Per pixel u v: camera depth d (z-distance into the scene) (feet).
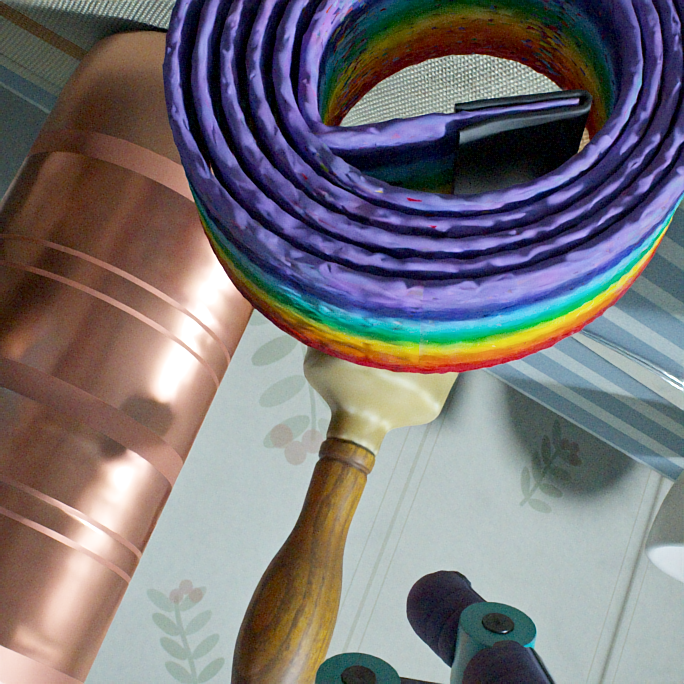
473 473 1.877
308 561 1.141
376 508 1.794
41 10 1.158
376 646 1.763
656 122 0.649
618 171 0.643
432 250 0.631
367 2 0.716
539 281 0.624
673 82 0.657
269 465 1.729
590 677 1.918
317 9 0.683
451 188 0.716
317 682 0.685
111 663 1.592
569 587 1.925
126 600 1.612
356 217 0.644
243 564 1.691
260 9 0.680
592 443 1.985
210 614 1.660
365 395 1.184
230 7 0.686
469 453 1.879
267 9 0.680
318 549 1.150
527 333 0.693
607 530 1.973
